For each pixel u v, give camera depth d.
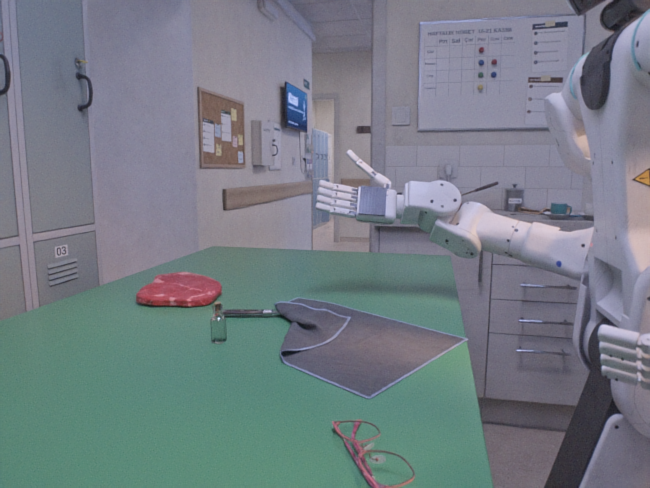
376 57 2.173
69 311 0.885
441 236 0.951
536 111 2.042
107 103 1.809
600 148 0.670
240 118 3.455
